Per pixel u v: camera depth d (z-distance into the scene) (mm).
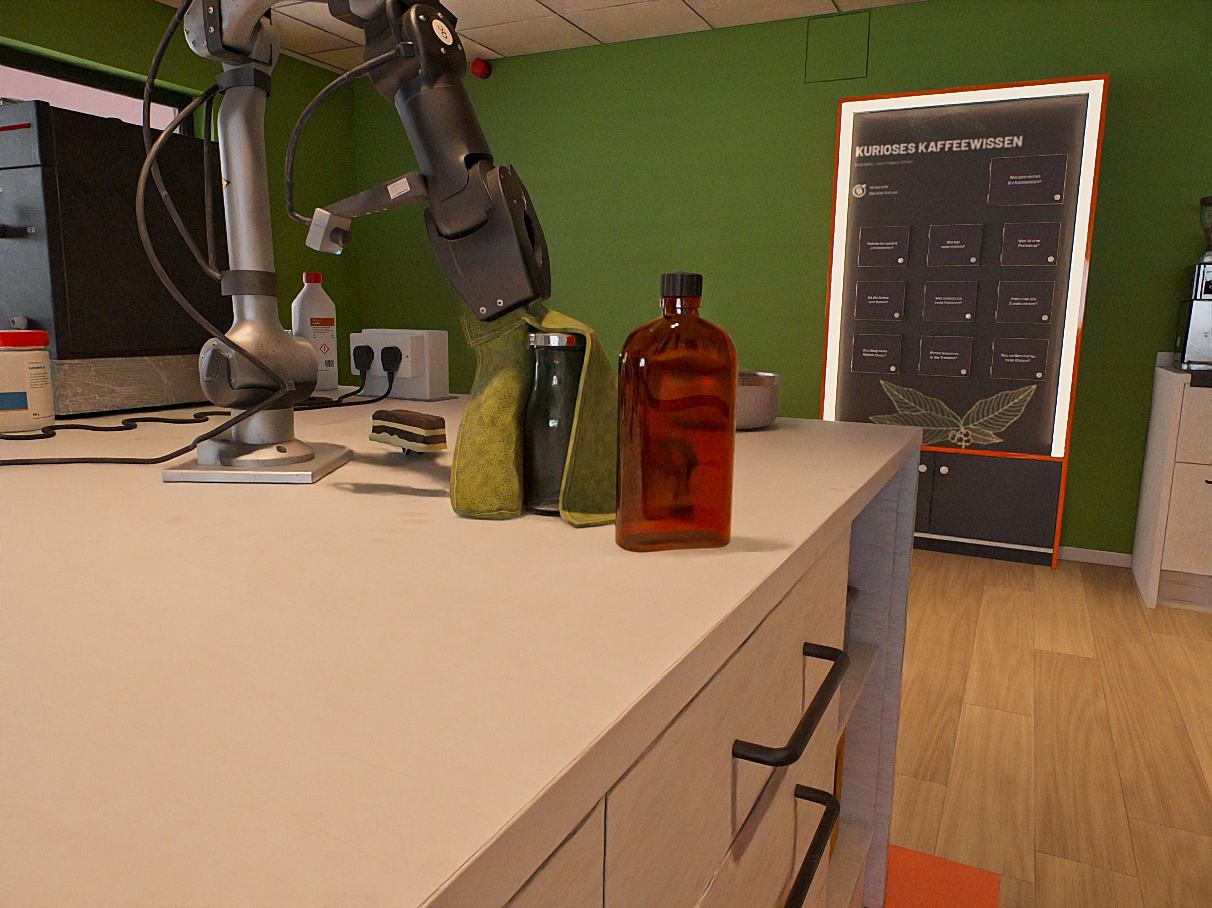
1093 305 3721
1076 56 3622
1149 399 3677
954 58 3827
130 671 426
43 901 262
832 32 4039
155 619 497
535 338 745
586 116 4657
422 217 5231
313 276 1837
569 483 748
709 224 4435
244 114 883
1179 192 3529
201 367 898
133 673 424
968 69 3808
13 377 1184
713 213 4417
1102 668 2685
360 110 5327
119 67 3908
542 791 327
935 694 2476
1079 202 3521
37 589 545
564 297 4872
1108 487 3792
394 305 5421
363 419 1408
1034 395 3721
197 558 618
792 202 4231
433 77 741
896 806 1905
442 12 777
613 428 783
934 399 3906
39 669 427
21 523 707
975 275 3759
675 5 3959
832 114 4090
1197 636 2975
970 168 3709
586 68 4618
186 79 4214
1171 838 1806
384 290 5440
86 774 332
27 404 1201
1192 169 3499
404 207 5281
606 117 4606
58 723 372
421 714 387
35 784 325
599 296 4773
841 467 1043
